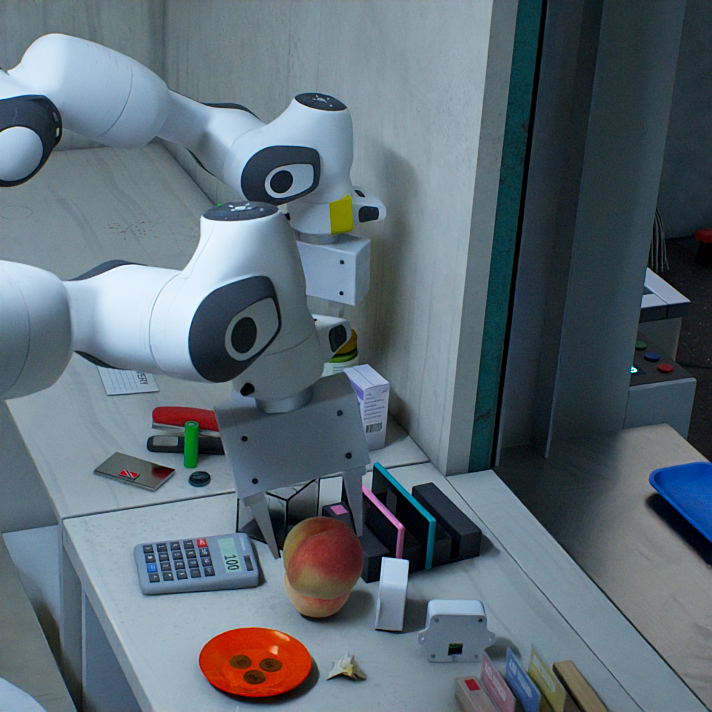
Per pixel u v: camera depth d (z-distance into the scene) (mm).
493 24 2201
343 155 2346
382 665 2094
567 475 2513
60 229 3160
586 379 2626
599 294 2564
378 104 2551
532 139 2299
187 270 1578
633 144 2469
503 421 2490
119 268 1623
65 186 3339
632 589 2269
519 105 2268
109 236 3146
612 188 2489
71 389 2641
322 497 2418
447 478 2484
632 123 2453
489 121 2262
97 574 2222
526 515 2411
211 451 2497
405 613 2191
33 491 2892
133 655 2080
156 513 2355
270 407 1687
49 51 2079
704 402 4676
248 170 2286
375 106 2561
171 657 2081
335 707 2019
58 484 2403
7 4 3340
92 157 3479
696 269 5447
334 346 1711
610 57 2391
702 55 5380
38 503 2905
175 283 1572
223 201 3261
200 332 1541
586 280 2544
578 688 2033
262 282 1587
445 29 2318
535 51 2242
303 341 1652
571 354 2594
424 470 2500
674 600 2253
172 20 3418
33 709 1462
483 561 2305
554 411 2630
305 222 2385
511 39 2220
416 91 2425
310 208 2372
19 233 3133
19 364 1352
